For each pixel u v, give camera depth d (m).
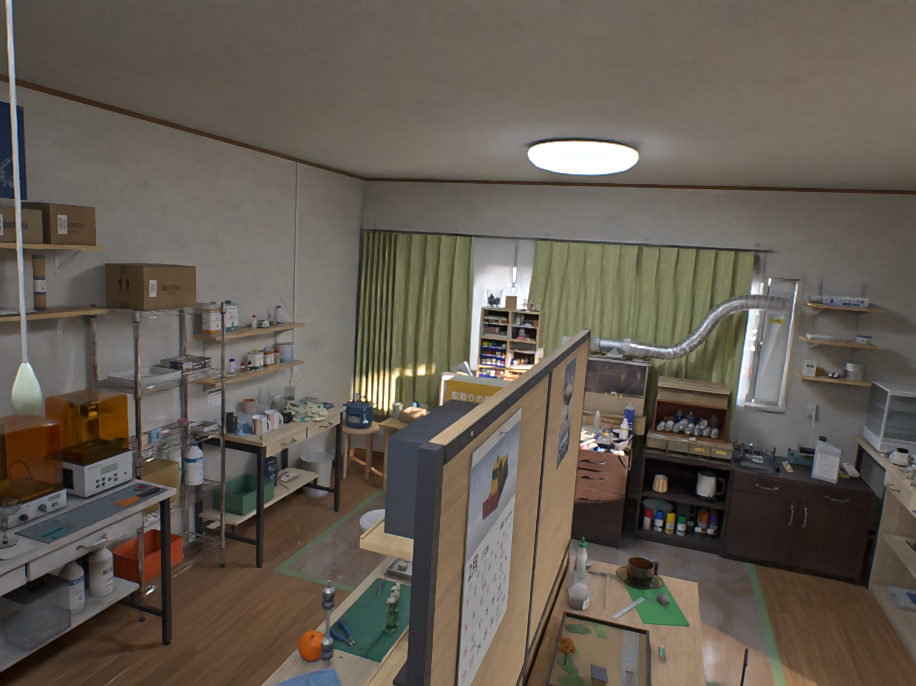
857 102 1.946
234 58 1.898
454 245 4.763
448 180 4.770
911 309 3.863
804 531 3.663
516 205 4.627
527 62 1.758
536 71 1.838
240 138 3.417
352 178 4.821
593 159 2.835
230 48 1.800
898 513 3.444
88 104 2.623
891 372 3.942
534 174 4.152
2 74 2.279
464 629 0.918
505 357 4.412
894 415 3.966
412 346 4.988
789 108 2.070
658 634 1.791
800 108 2.061
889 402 3.628
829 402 4.083
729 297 4.112
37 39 1.824
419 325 4.907
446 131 2.850
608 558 3.767
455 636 0.894
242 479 3.805
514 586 1.290
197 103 2.578
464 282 4.791
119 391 2.758
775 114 2.161
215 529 3.498
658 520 4.029
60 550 2.151
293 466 4.468
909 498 3.099
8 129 2.331
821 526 3.628
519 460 1.196
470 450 0.863
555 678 1.541
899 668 2.871
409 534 1.006
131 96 2.521
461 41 1.617
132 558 2.880
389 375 5.091
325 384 4.773
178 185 3.157
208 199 3.370
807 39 1.449
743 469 3.777
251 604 3.060
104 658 2.605
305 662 1.620
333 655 1.655
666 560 3.787
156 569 2.968
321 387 4.721
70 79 2.294
